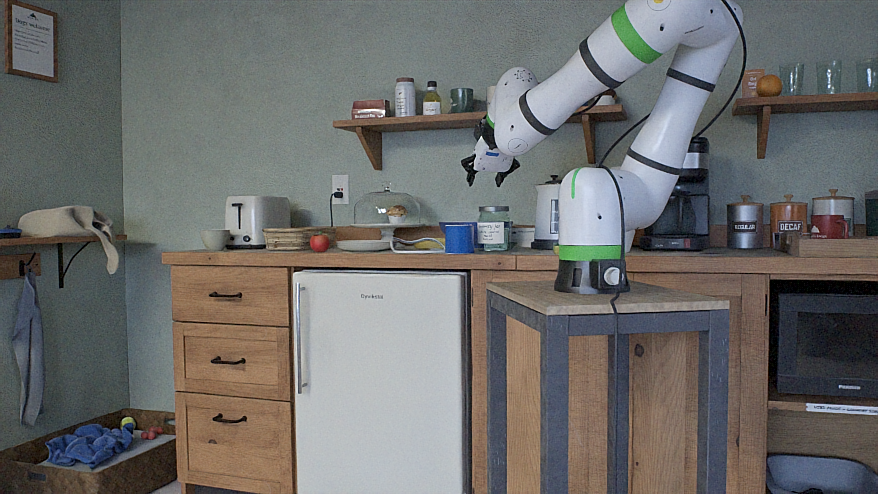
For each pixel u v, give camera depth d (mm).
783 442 2319
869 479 1993
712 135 2365
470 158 1837
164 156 3084
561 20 2510
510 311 1467
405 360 2102
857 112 2221
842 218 1864
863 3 2200
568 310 1222
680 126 1485
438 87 2667
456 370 2052
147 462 2567
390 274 2111
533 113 1505
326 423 2196
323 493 2210
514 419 2040
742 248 2213
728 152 2351
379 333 2125
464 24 2624
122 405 3163
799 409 1808
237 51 2943
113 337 3112
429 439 2088
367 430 2152
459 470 2063
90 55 2976
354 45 2770
